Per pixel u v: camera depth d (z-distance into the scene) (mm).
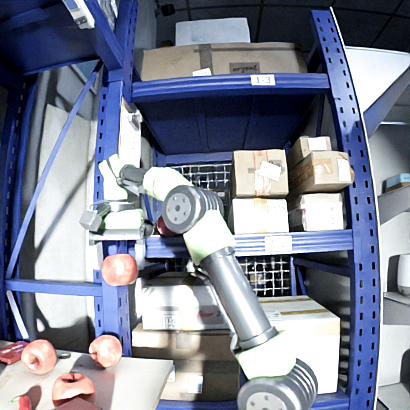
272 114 1104
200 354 753
